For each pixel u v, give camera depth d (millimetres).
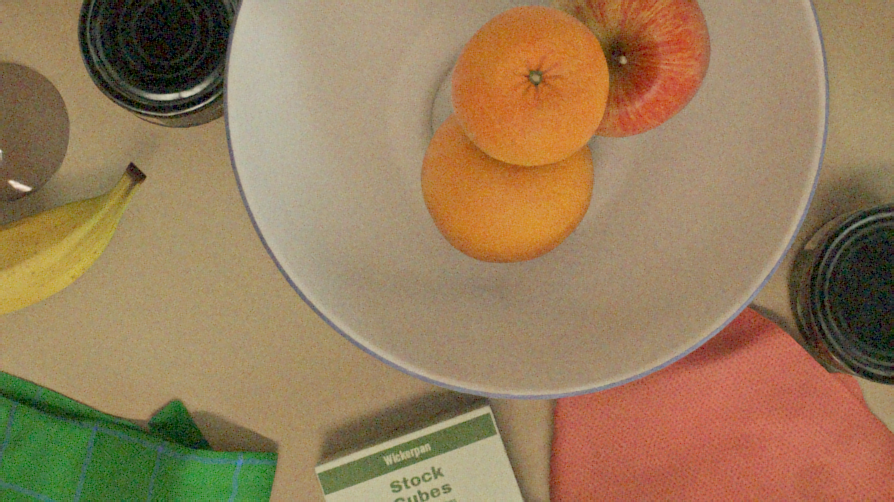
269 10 461
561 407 512
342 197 495
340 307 450
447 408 533
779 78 467
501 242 459
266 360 534
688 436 526
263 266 535
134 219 536
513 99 405
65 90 539
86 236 503
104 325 535
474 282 499
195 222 536
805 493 526
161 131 538
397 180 514
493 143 414
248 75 455
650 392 518
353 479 508
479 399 533
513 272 505
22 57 539
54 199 537
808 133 447
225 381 534
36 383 534
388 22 508
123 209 511
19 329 535
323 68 495
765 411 520
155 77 508
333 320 439
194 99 505
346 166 500
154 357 534
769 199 462
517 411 532
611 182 517
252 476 520
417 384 533
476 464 508
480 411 509
